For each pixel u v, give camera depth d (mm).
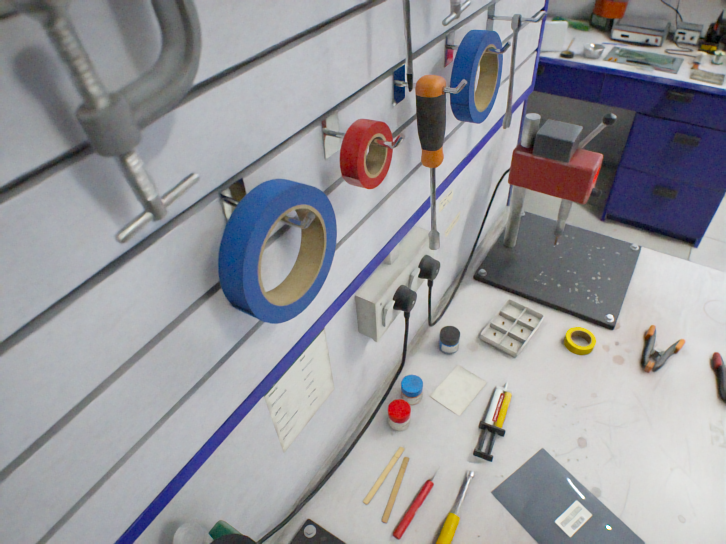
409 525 720
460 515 727
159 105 243
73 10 238
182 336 388
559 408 847
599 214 2524
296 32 380
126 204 304
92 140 230
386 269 716
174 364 391
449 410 857
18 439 293
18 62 226
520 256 1114
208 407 449
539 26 928
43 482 319
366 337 770
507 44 575
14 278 259
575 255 1107
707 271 1068
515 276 1069
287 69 386
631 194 2298
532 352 937
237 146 369
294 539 701
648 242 2347
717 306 993
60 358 300
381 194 601
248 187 395
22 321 271
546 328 977
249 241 338
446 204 874
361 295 680
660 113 2018
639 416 826
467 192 958
